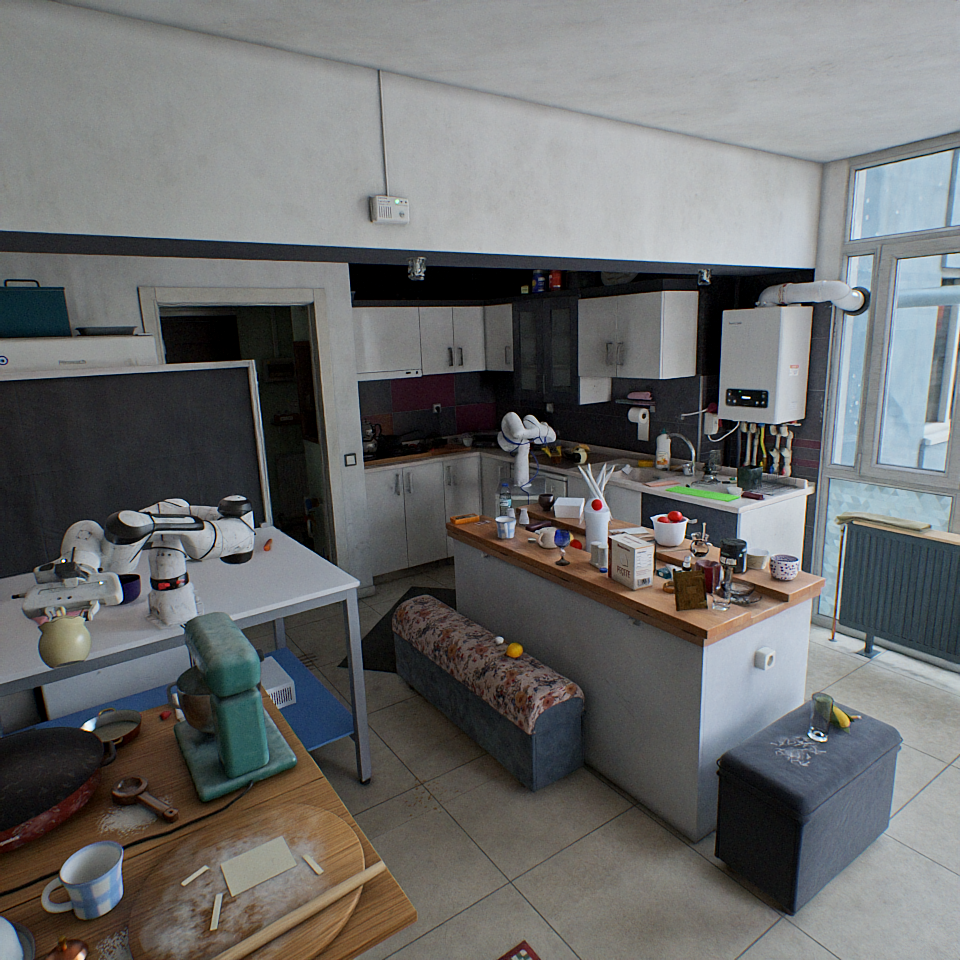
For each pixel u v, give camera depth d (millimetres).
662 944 1906
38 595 1492
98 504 2810
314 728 2641
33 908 1165
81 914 1133
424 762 2767
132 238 1763
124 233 1732
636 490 3744
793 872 1912
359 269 4898
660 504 3634
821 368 3634
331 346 4152
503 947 1916
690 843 2276
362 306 4628
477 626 3040
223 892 1163
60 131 1620
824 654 3539
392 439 5162
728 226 3116
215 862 1231
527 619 2914
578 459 4397
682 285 3837
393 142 2110
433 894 2108
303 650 3819
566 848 2275
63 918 1142
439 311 4980
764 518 3337
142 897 1159
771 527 3389
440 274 5291
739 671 2250
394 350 4820
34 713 3034
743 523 3237
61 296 2849
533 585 2836
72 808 1368
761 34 1897
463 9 1685
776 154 3233
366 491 4580
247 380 3095
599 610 2501
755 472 3496
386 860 2253
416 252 2271
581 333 4325
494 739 2671
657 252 2874
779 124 2754
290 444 6301
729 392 3803
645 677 2348
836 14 1792
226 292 3734
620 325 4030
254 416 3115
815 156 3304
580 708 2556
